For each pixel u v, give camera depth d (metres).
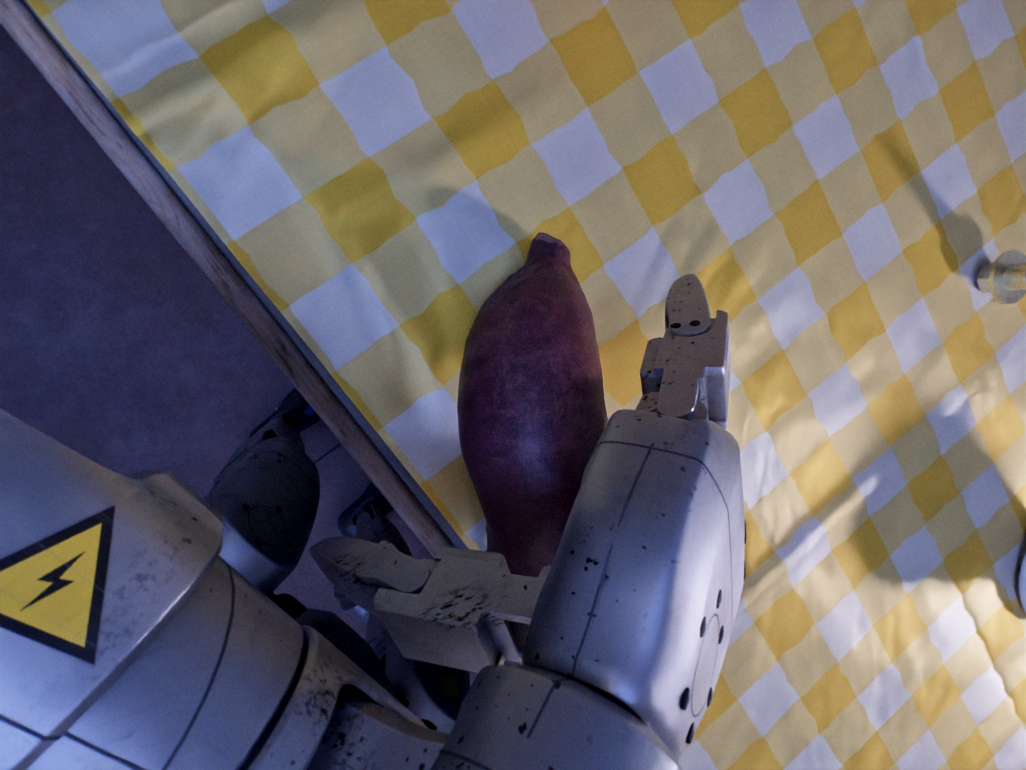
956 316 0.379
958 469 0.396
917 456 0.382
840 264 0.347
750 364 0.337
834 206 0.340
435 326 0.281
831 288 0.347
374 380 0.276
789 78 0.322
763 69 0.316
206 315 1.058
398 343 0.277
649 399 0.181
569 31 0.283
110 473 0.105
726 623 0.169
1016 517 0.419
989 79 0.363
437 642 0.171
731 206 0.321
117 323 1.019
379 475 0.284
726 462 0.158
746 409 0.340
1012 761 0.449
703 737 0.360
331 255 0.264
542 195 0.289
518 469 0.223
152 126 0.235
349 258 0.266
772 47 0.316
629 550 0.138
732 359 0.333
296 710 0.115
